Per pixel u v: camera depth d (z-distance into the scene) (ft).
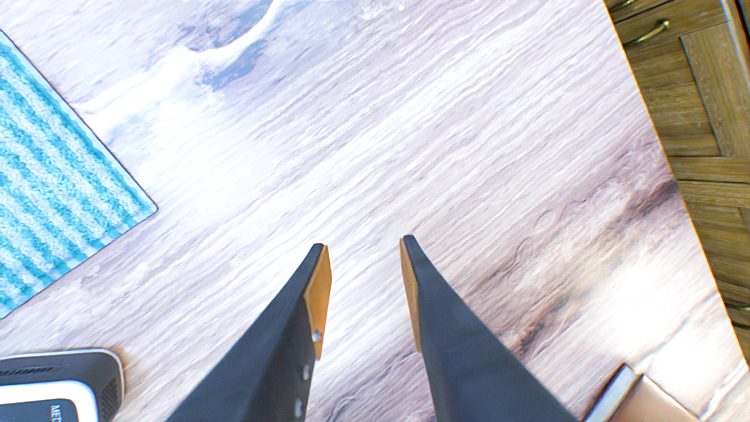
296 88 0.935
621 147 1.238
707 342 1.532
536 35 1.085
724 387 1.618
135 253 0.902
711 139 1.813
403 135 1.030
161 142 0.876
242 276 0.979
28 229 0.823
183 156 0.894
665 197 1.329
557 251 1.240
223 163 0.920
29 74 0.776
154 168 0.881
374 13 0.954
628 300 1.367
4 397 0.718
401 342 1.141
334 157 0.990
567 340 1.321
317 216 1.005
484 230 1.151
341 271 1.050
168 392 0.980
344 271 1.052
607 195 1.257
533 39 1.085
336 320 1.072
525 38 1.078
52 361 0.826
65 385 0.750
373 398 1.149
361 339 1.103
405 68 1.000
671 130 1.965
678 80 1.760
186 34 0.852
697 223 2.223
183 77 0.865
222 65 0.882
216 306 0.975
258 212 0.962
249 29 0.884
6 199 0.803
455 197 1.105
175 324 0.955
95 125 0.835
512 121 1.112
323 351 1.077
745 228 1.973
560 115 1.153
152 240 0.907
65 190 0.830
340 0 0.927
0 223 0.807
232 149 0.920
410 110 1.023
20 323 0.861
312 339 0.234
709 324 1.516
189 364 0.982
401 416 1.188
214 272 0.959
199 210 0.924
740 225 1.987
